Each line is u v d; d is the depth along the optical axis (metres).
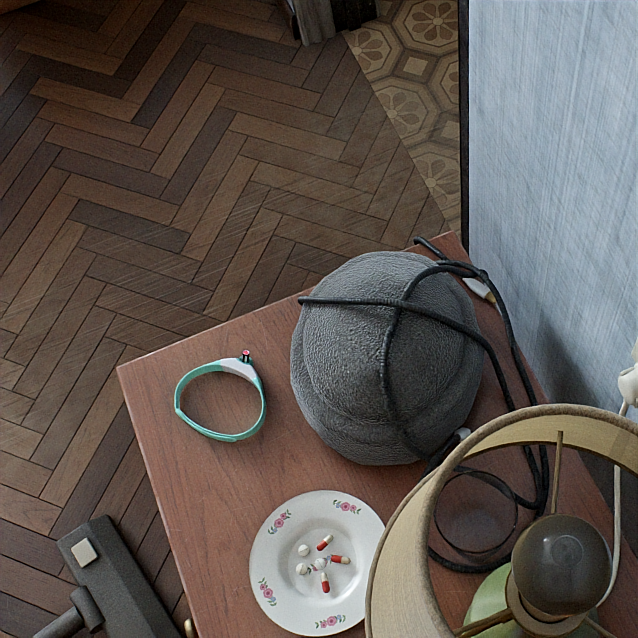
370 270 0.898
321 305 0.890
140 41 2.008
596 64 0.651
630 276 0.749
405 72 1.934
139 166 1.844
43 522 1.502
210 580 0.872
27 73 1.976
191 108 1.911
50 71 1.976
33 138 1.890
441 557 0.865
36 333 1.671
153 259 1.737
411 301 0.870
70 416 1.590
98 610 1.384
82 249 1.754
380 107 1.892
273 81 1.937
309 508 0.884
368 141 1.851
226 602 0.861
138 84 1.948
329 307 0.879
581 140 0.733
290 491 0.910
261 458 0.928
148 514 1.501
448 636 0.458
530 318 1.102
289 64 1.959
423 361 0.847
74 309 1.692
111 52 1.996
